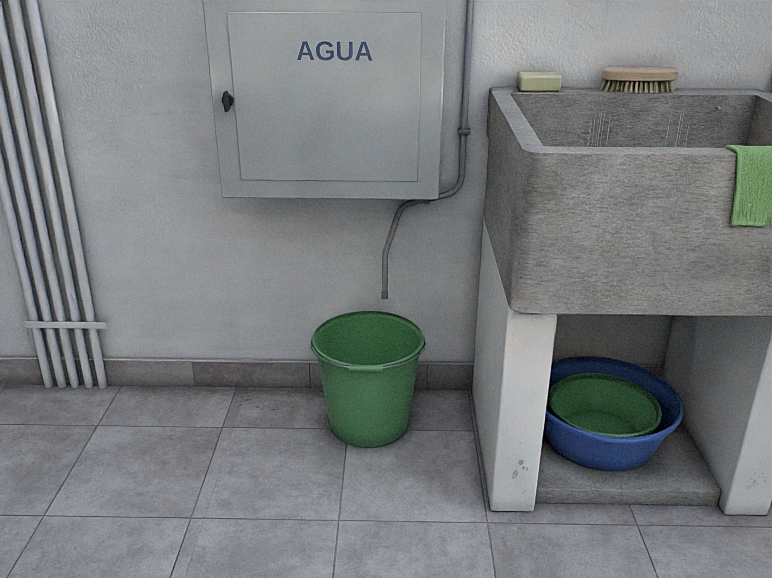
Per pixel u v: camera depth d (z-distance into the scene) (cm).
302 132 163.4
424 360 211.3
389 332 200.6
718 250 134.0
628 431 188.1
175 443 192.1
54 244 197.6
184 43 174.2
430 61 156.4
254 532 164.3
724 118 171.8
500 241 154.6
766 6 168.1
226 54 156.6
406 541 162.0
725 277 136.3
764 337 151.4
